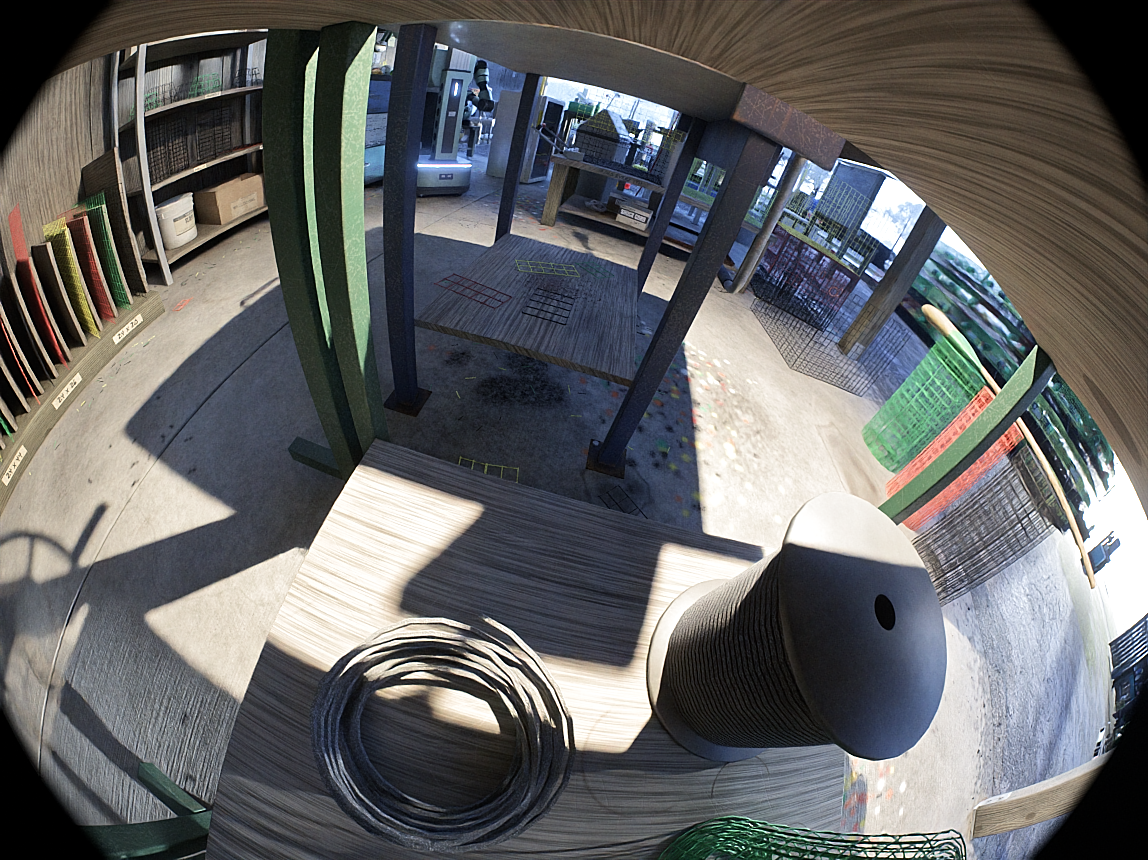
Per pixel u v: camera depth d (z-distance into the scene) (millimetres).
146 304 738
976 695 548
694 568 519
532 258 1074
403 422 837
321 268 329
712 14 90
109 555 350
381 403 526
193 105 648
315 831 168
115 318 631
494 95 6076
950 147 76
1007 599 907
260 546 542
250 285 1063
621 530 537
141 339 732
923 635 218
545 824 249
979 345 3596
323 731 229
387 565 415
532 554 479
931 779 369
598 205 2184
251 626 442
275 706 253
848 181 3593
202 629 391
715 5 80
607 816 265
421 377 951
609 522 542
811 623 215
